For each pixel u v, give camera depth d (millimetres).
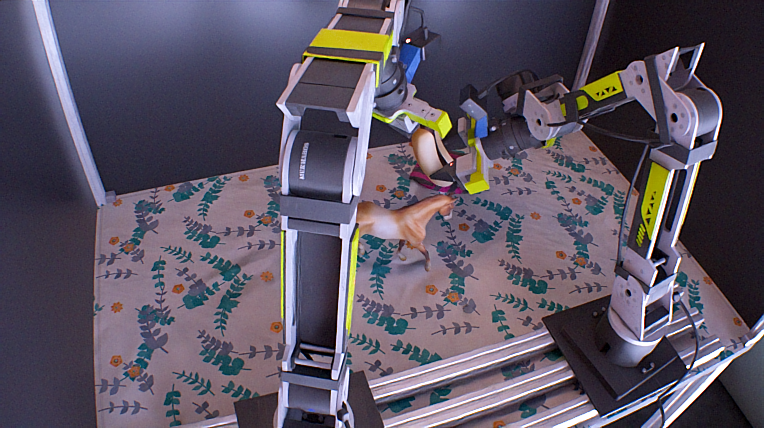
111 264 895
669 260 696
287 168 449
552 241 1010
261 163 1098
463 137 939
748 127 815
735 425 1627
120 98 886
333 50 490
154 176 1023
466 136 937
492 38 1081
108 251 916
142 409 710
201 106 960
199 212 1003
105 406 704
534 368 811
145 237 947
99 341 782
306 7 902
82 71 823
